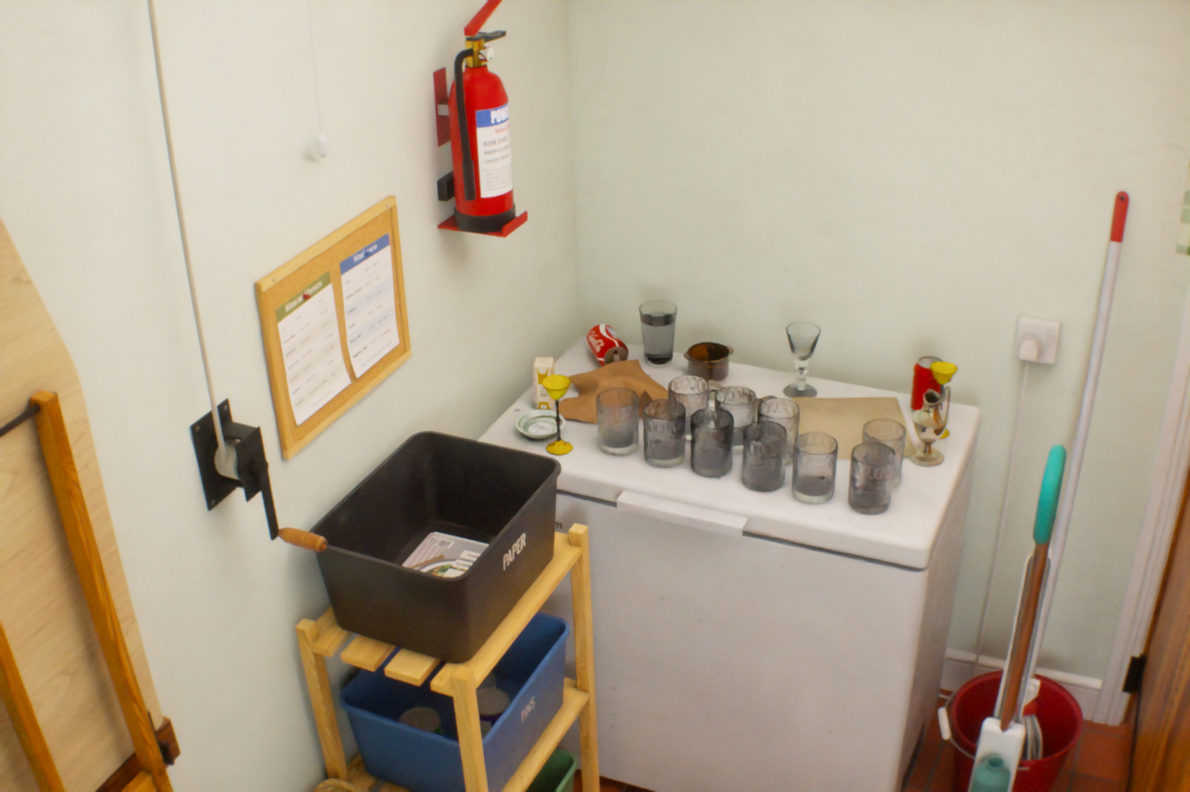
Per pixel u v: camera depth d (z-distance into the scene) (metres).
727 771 2.706
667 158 2.813
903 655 2.383
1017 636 2.130
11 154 1.450
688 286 2.938
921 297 2.720
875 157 2.621
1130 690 2.915
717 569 2.464
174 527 1.867
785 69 2.612
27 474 1.499
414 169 2.309
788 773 2.638
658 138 2.800
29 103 1.460
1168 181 2.388
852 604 2.375
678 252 2.908
